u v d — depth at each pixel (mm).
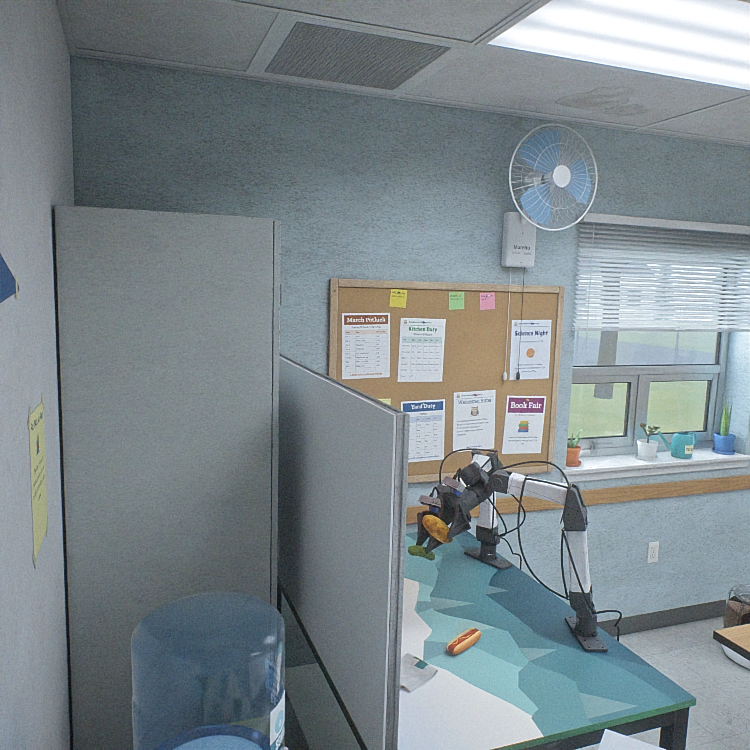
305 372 1992
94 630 1837
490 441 3120
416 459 2998
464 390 3035
